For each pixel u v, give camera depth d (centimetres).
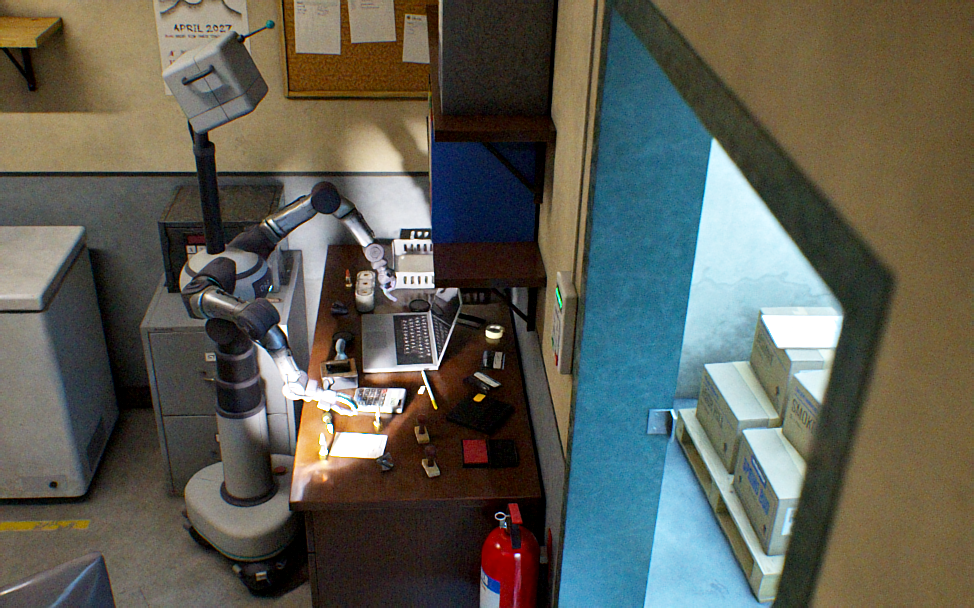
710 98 111.2
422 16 337.3
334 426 278.4
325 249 379.6
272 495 324.4
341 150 360.4
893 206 70.1
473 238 265.9
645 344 199.9
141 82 343.7
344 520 258.2
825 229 80.6
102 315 387.5
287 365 262.8
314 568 266.4
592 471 215.2
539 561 248.9
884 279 70.6
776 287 400.6
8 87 341.6
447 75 233.9
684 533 353.2
